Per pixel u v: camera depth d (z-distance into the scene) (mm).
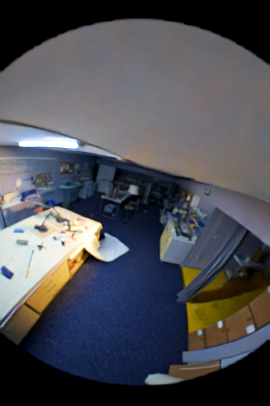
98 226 2327
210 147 268
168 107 149
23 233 1236
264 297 350
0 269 473
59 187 4061
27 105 117
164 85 91
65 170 4061
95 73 73
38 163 2612
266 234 510
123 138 476
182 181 4176
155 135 333
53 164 3269
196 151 362
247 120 85
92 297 1379
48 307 835
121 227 3989
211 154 324
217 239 2297
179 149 418
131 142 529
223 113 104
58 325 622
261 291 1390
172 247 2536
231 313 1069
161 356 420
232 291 1738
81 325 796
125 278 2009
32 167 2436
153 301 1570
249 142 136
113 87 111
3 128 218
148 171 5690
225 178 654
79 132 459
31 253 1018
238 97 56
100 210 4513
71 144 800
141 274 2212
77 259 1857
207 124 158
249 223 749
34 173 2629
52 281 993
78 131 439
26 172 2273
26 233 1274
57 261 1129
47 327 483
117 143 634
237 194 1042
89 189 5846
